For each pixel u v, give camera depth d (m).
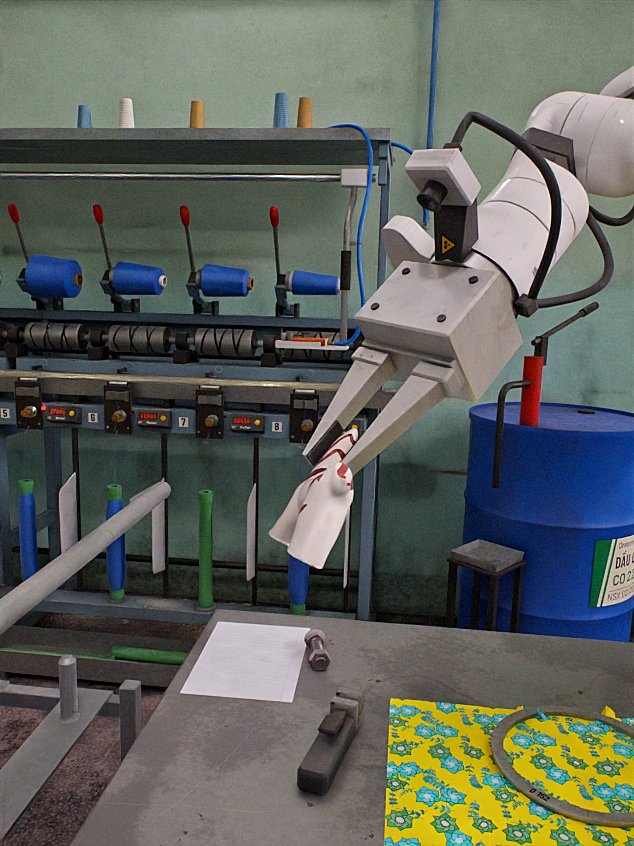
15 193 2.734
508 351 0.476
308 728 0.732
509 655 0.894
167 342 2.387
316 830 0.592
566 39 2.405
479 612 2.296
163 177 2.226
